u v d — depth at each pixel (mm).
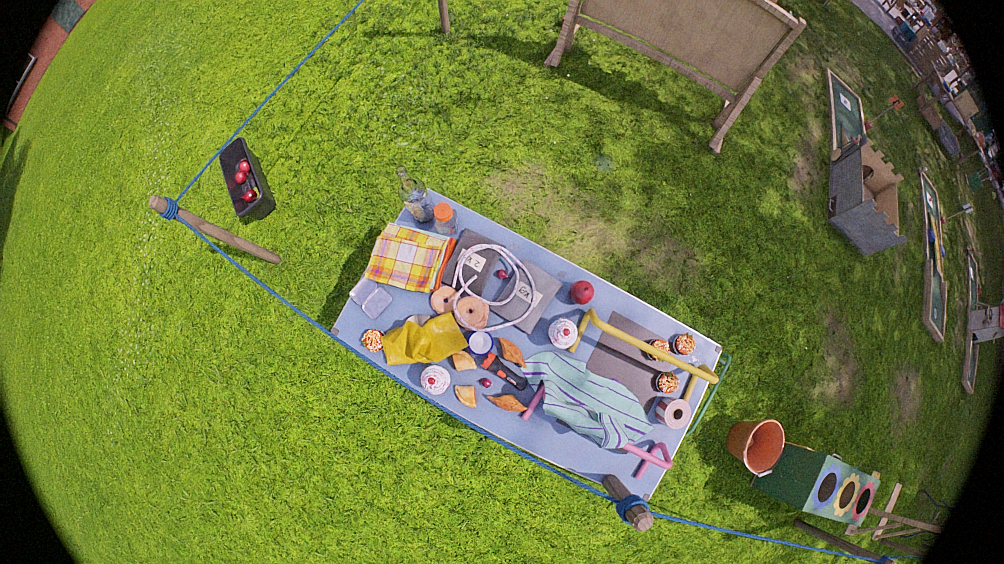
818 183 1903
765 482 1361
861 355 1624
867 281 1740
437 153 1916
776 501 1447
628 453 1007
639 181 1878
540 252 1151
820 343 1658
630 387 1053
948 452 1271
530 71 2048
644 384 1054
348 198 1863
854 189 1587
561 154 1912
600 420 896
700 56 1587
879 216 1424
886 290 1721
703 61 1605
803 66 2183
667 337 1088
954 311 1642
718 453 1545
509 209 1841
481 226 1171
